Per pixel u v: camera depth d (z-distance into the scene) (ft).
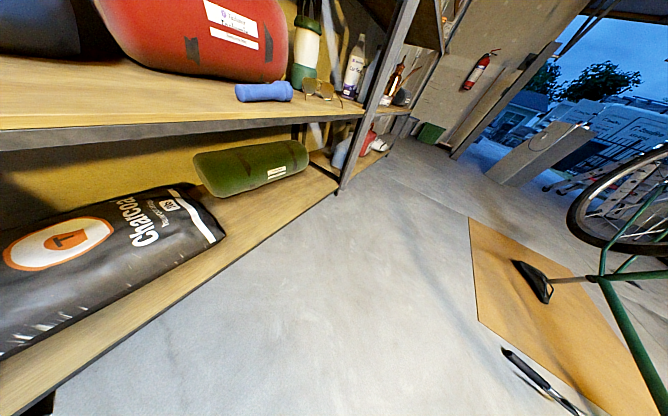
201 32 0.993
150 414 1.062
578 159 15.795
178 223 1.363
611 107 21.570
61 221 1.167
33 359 0.930
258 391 1.242
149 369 1.195
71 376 0.958
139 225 1.269
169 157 1.859
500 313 2.272
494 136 24.415
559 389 1.755
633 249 2.060
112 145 1.470
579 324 2.468
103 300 1.078
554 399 1.526
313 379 1.361
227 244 1.729
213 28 1.019
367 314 1.846
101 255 1.079
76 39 0.767
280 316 1.632
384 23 3.460
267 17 1.191
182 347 1.315
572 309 2.665
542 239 4.307
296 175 3.096
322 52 2.749
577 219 2.823
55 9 0.663
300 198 2.608
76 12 1.041
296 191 2.721
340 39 2.905
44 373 0.905
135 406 1.070
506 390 1.632
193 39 0.991
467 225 3.892
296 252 2.217
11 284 0.875
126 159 1.591
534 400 1.627
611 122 22.071
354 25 2.986
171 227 1.342
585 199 2.896
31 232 1.071
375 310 1.901
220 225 1.881
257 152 2.211
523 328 2.185
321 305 1.799
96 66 0.871
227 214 2.022
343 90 2.689
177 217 1.399
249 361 1.348
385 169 5.296
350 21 2.860
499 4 7.032
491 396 1.567
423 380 1.531
